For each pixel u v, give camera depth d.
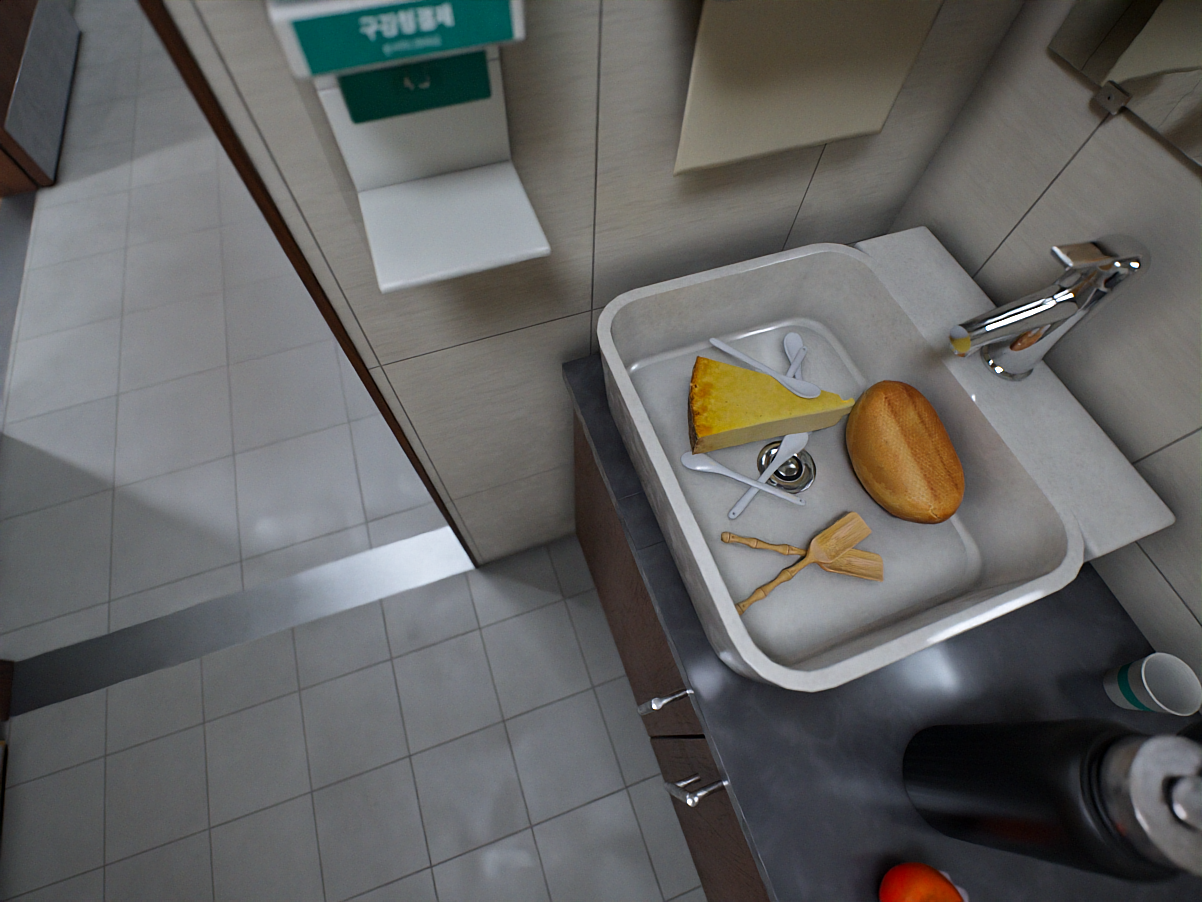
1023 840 0.371
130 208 1.886
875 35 0.435
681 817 0.963
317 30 0.266
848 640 0.536
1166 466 0.500
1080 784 0.330
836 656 0.471
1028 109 0.525
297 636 1.251
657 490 0.536
